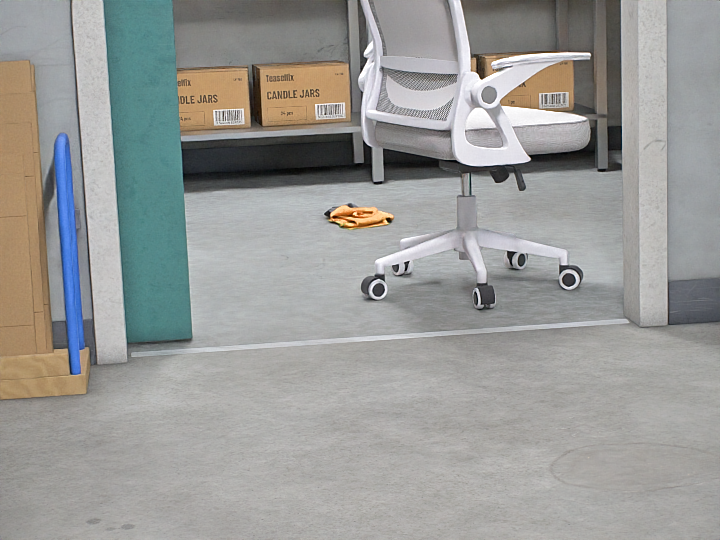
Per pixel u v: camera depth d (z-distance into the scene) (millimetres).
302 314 3939
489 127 3888
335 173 6453
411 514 2509
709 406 3026
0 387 3264
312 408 3118
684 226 3650
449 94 3892
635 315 3701
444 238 4118
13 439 2992
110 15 3542
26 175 3347
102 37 3395
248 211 5573
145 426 3042
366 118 4231
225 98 6094
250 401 3185
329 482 2677
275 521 2502
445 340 3619
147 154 3608
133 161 3607
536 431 2913
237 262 4646
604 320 3737
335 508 2550
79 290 3474
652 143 3590
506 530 2424
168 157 3615
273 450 2862
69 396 3275
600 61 6115
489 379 3277
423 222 5204
